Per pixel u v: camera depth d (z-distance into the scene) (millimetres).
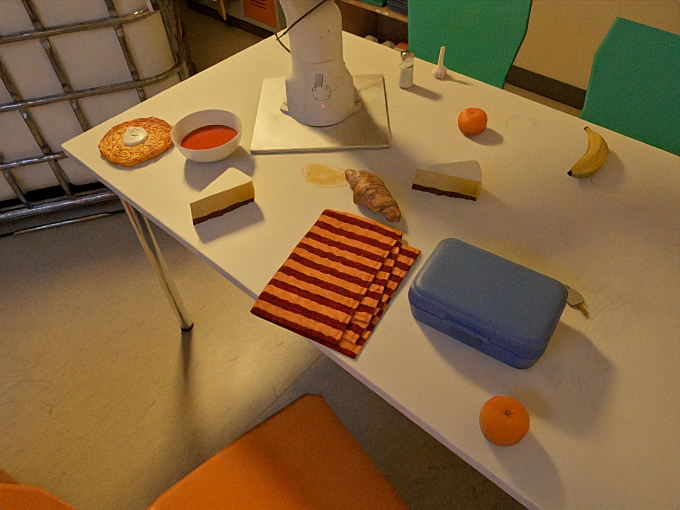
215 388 1553
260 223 967
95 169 1094
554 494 632
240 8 3078
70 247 1966
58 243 1983
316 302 822
